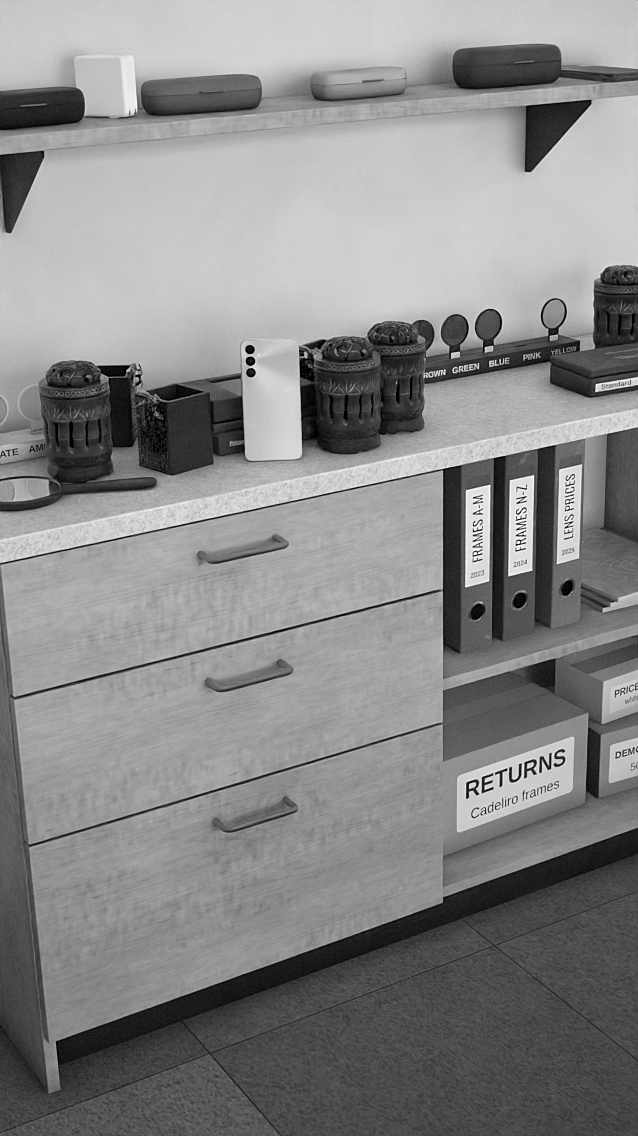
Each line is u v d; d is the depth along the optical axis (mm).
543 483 2568
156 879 2281
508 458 2485
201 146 2449
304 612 2275
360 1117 2256
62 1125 2257
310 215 2576
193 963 2357
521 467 2502
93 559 2085
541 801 2758
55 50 2296
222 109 2297
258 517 2191
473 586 2523
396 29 2556
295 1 2457
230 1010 2487
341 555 2278
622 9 2759
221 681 2239
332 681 2334
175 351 2527
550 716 2748
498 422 2422
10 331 2384
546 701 2801
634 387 2560
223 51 2423
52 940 2224
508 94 2455
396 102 2364
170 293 2494
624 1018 2442
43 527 2049
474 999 2496
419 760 2460
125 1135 2234
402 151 2626
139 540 2111
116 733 2178
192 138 2438
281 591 2245
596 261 2889
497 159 2722
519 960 2586
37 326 2403
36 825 2158
